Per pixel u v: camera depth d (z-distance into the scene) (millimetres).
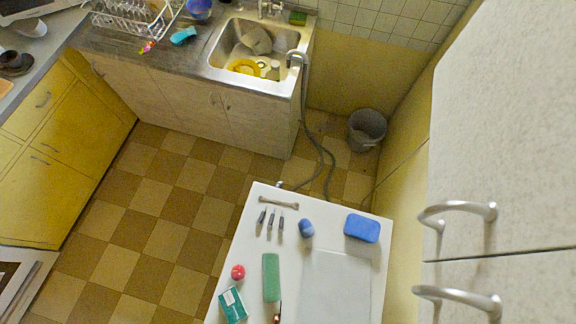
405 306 1059
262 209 1051
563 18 253
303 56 1279
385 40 1492
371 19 1405
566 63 237
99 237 1805
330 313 899
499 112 310
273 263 919
